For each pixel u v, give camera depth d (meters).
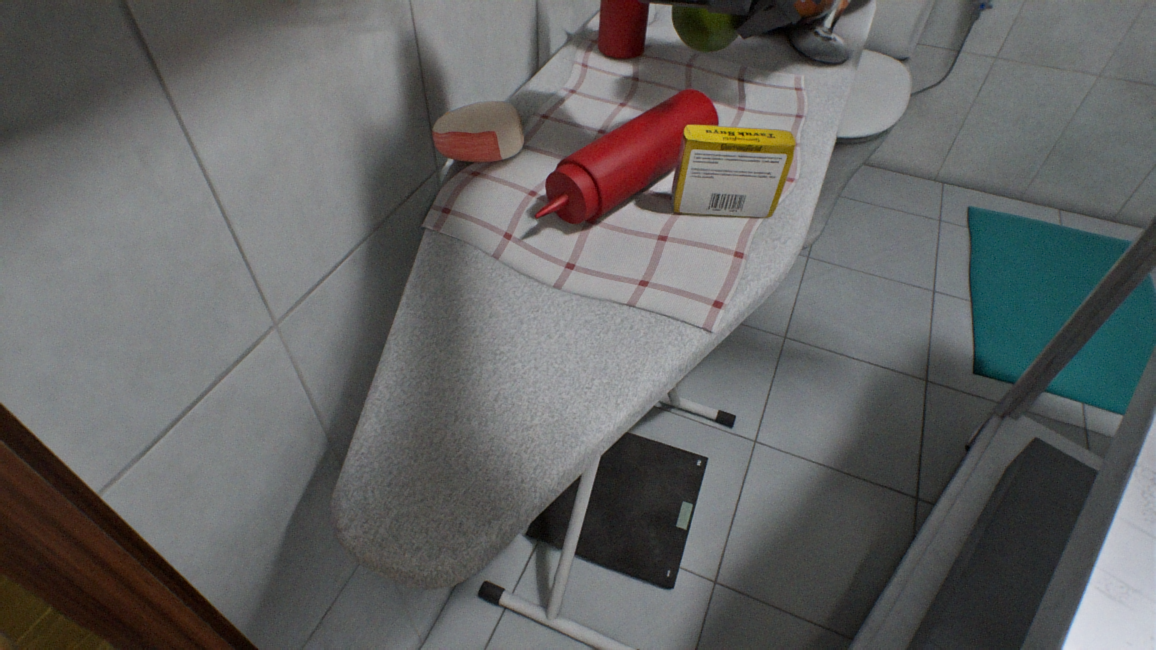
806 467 1.384
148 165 0.396
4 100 0.318
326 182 0.545
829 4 0.741
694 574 1.224
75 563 0.237
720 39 0.606
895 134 2.065
